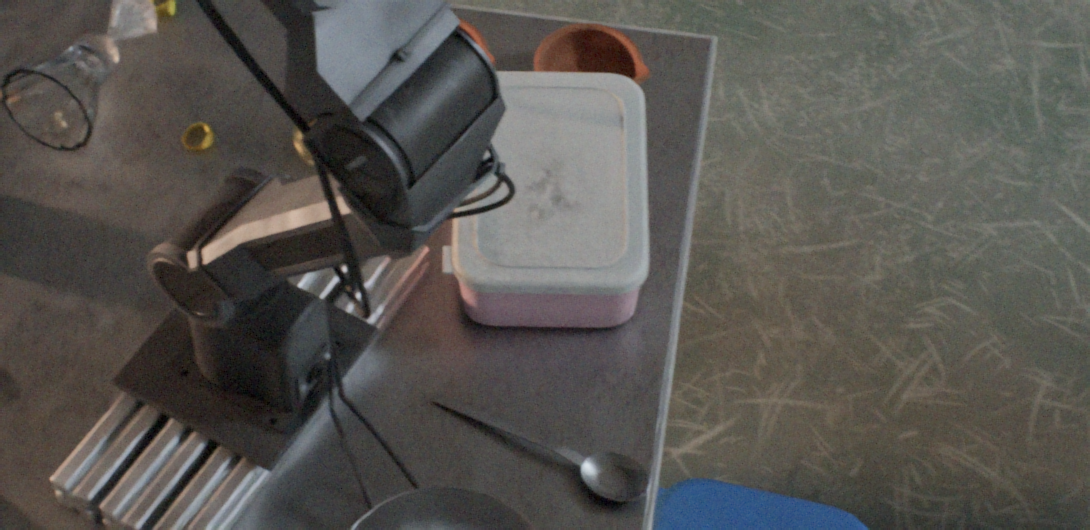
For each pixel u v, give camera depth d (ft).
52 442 4.869
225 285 4.347
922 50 8.748
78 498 4.695
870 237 8.223
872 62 8.708
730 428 7.742
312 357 4.724
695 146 5.373
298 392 4.727
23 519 4.759
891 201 8.320
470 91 3.692
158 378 4.828
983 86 8.648
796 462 7.669
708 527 5.852
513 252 4.925
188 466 4.735
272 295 4.606
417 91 3.637
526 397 4.958
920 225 8.259
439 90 3.654
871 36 8.784
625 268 4.906
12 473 4.823
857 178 8.379
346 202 3.839
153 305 5.080
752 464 7.662
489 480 4.835
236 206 4.406
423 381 4.977
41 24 5.556
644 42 5.559
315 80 3.565
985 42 8.777
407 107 3.621
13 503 4.781
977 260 8.173
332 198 3.799
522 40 5.555
